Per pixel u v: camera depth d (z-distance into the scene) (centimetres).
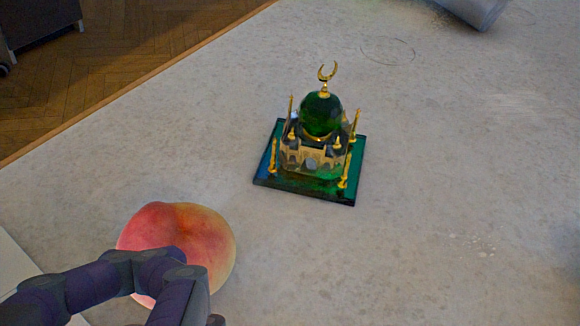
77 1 213.2
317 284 38.0
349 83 58.9
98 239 39.5
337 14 71.7
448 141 52.2
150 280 23.1
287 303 36.6
